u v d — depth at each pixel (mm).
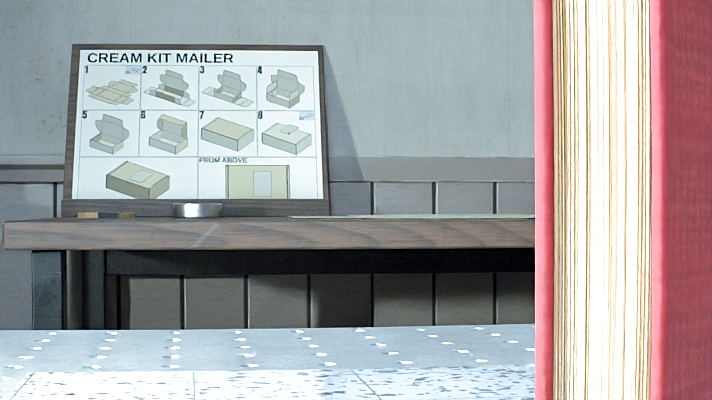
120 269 1989
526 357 803
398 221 1455
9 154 2030
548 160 247
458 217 1513
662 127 232
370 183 2107
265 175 1979
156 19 2062
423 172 2110
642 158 237
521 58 2139
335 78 2099
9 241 1397
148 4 2060
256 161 1987
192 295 2068
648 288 236
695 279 246
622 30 239
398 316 2110
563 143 247
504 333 956
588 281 244
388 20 2111
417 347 865
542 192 247
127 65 2030
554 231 249
